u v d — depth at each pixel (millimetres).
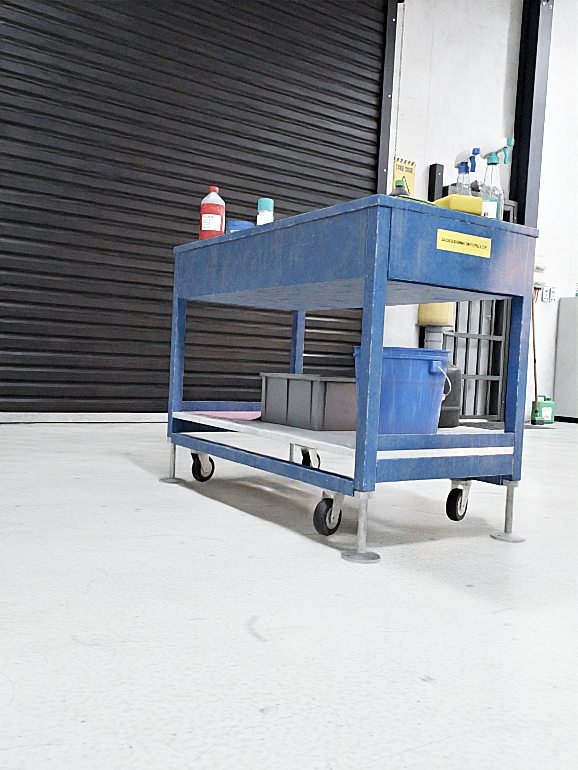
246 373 5496
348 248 1818
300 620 1329
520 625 1367
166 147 5033
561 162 7521
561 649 1261
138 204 4939
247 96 5372
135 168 4927
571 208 7659
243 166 5374
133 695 1009
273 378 2421
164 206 5045
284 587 1518
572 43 7495
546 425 6907
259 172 5453
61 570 1563
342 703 1015
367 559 1737
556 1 7315
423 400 1969
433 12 6418
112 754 861
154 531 1945
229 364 5405
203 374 5302
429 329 6108
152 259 5029
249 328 5482
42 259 4621
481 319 6825
